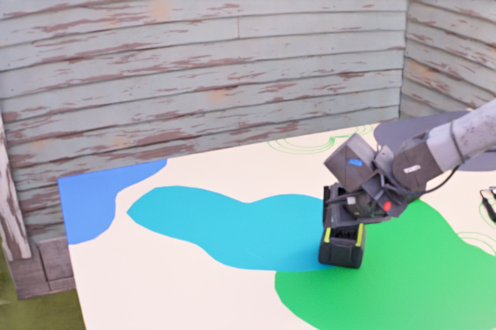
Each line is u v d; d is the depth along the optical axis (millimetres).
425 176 678
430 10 1891
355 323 748
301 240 966
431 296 796
